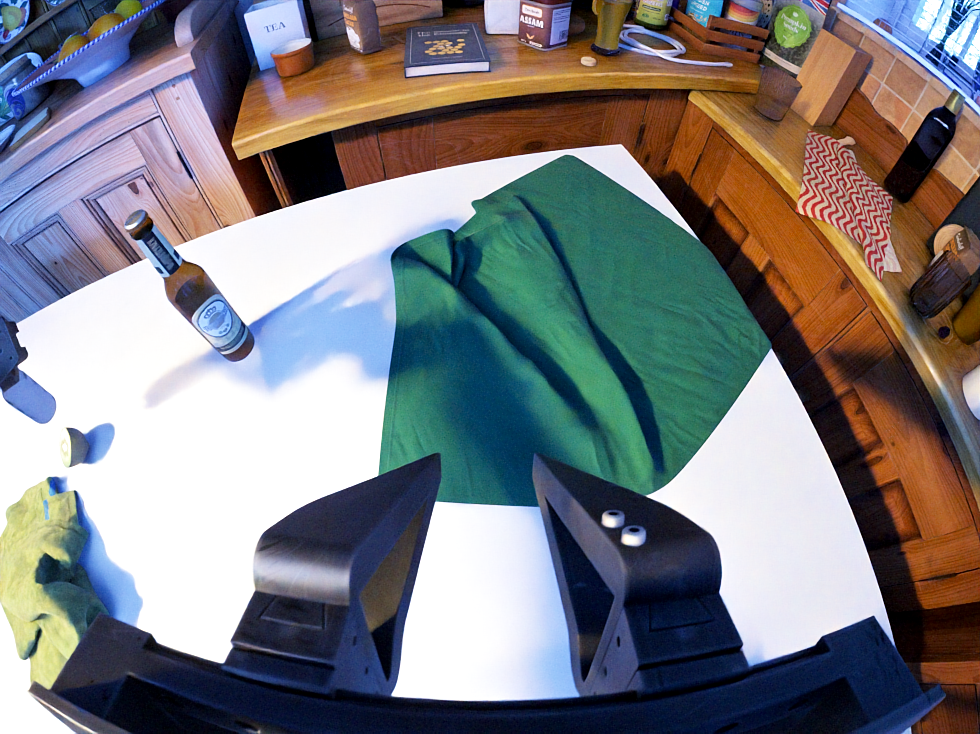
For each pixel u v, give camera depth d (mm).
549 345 478
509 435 430
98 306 517
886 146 614
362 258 545
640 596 64
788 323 713
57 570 294
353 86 605
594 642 88
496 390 450
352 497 93
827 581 343
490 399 448
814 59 612
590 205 595
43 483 355
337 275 531
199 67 562
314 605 63
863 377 556
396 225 574
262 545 67
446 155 749
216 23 600
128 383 453
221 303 398
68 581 297
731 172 732
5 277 597
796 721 54
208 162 685
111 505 375
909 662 348
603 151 670
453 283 508
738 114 671
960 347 420
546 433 424
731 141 697
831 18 601
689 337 488
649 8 752
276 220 586
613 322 496
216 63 654
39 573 261
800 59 680
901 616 485
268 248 558
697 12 714
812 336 656
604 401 437
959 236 406
